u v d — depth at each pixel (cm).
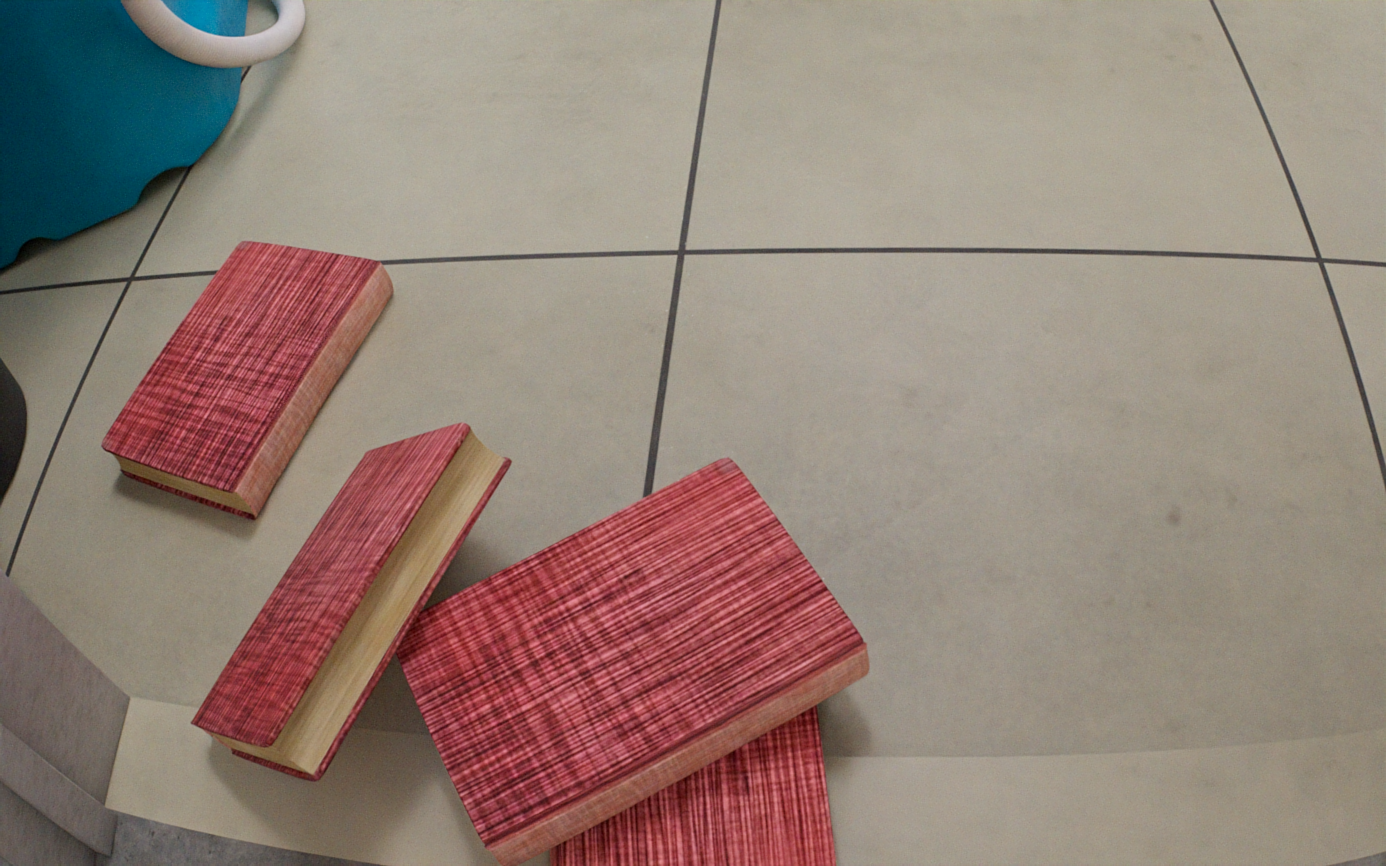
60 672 54.2
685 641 53.6
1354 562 58.4
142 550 67.7
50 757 52.0
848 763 55.6
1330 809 49.9
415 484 57.1
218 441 68.2
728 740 51.5
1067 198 78.0
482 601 56.0
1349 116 81.9
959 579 61.2
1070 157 80.6
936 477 65.3
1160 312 70.9
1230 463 63.5
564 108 89.8
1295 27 89.9
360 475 64.8
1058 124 83.0
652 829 51.3
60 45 74.3
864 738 56.3
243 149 92.6
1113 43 89.1
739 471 59.1
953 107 85.2
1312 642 55.9
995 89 86.2
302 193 87.4
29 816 48.6
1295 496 61.6
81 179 84.4
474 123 90.1
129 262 85.5
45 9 71.1
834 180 81.2
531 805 49.3
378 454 65.1
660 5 97.9
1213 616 57.8
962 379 69.3
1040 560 61.3
